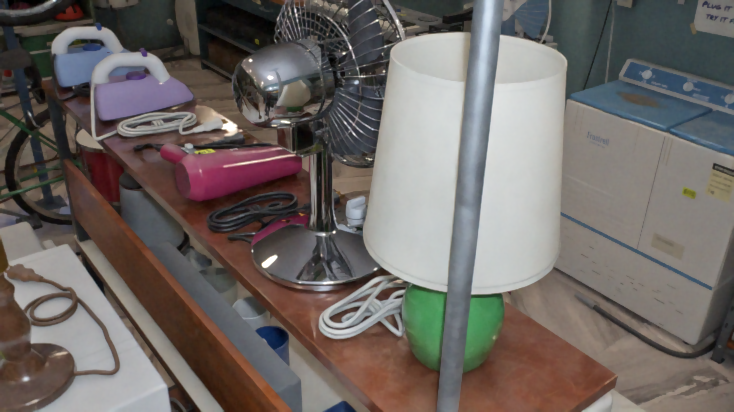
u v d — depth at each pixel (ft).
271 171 3.785
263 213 3.463
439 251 2.089
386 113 2.126
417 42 2.290
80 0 16.771
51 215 10.538
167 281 4.127
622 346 8.605
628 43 9.899
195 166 3.511
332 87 2.713
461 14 9.543
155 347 4.789
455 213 1.864
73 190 5.588
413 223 2.101
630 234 8.751
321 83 2.671
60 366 2.967
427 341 2.450
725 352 8.540
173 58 18.813
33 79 10.801
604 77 10.380
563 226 9.614
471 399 2.439
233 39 16.273
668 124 8.021
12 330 2.760
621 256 8.962
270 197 3.704
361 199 3.319
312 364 4.666
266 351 3.732
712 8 8.807
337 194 3.661
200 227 3.450
